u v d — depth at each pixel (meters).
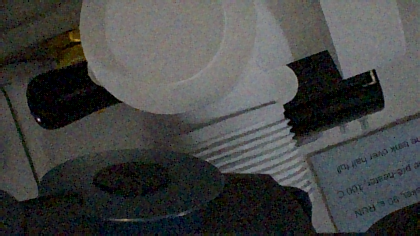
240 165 0.239
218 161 0.240
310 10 0.240
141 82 0.233
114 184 0.096
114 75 0.234
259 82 0.250
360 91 0.417
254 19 0.230
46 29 0.690
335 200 0.822
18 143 0.859
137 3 0.229
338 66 0.248
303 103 0.415
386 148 0.815
